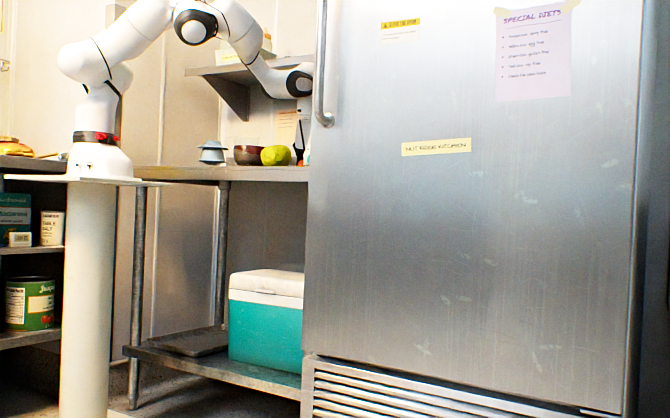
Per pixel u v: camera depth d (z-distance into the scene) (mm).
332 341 1401
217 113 2578
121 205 2154
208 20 1611
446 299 1252
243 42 1717
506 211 1187
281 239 2425
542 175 1151
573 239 1119
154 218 2293
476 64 1223
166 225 2349
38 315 1988
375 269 1343
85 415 1665
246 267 2522
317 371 1446
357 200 1370
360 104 1368
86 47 1606
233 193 2566
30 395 2203
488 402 1214
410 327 1295
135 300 2081
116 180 1585
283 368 1856
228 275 2575
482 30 1217
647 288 1719
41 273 2301
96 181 1529
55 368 2239
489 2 1210
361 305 1361
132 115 2178
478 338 1214
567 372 1122
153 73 2255
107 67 1642
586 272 1106
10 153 1893
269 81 1925
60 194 2241
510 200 1183
